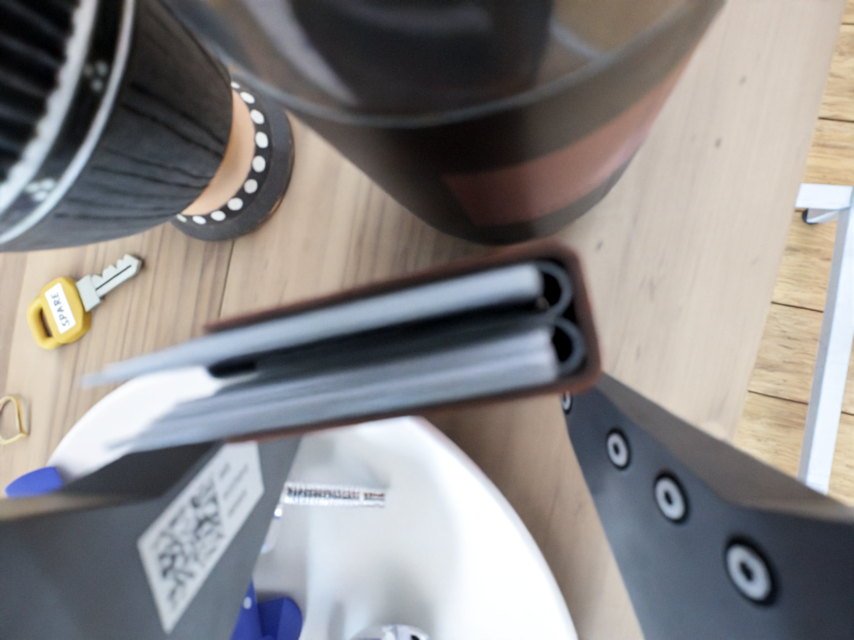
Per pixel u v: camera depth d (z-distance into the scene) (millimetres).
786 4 118
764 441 808
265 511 90
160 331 169
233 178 144
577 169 66
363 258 148
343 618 142
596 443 93
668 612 73
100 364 177
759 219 119
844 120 780
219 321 63
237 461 78
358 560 140
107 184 86
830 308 679
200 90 97
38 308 181
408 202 85
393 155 54
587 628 131
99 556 50
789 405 798
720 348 122
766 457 808
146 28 79
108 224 98
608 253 129
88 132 76
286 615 138
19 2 60
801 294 793
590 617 131
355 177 149
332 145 62
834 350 669
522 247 53
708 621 64
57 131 71
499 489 137
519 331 53
